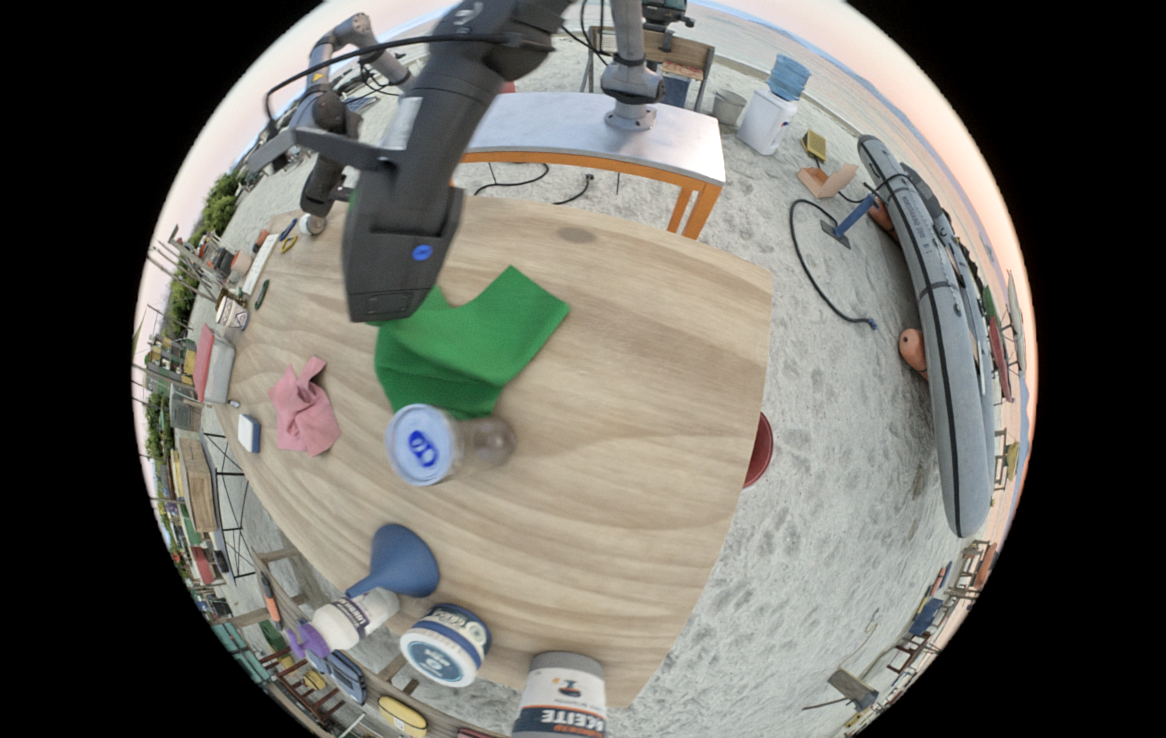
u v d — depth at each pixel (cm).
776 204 131.5
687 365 33.0
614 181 132.7
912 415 100.3
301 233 38.6
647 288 35.2
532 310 34.3
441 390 32.2
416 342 24.0
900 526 83.9
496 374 29.9
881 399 104.2
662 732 61.7
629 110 39.0
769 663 73.1
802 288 118.4
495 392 32.2
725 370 32.8
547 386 32.7
